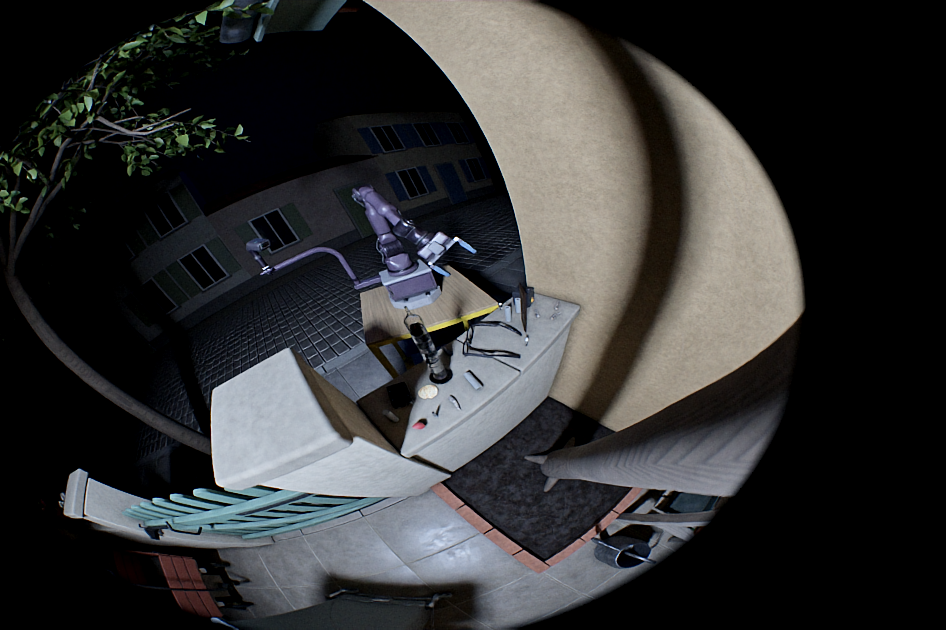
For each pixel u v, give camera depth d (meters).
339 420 0.311
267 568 0.383
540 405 1.037
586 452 0.299
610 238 0.384
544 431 0.887
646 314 0.389
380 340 0.903
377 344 0.917
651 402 0.432
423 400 0.551
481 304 0.864
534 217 0.545
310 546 0.603
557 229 0.510
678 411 0.075
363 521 0.761
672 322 0.312
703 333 0.215
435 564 0.391
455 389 0.545
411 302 0.984
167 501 0.270
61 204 0.509
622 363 0.536
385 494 0.579
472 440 0.696
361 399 0.623
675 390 0.324
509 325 0.667
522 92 0.223
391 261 0.939
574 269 0.549
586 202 0.374
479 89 0.283
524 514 0.510
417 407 0.537
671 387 0.342
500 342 0.623
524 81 0.185
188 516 0.304
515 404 0.731
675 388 0.325
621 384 0.566
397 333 0.898
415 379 0.625
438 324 0.877
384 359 0.977
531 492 0.611
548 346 0.549
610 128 0.162
